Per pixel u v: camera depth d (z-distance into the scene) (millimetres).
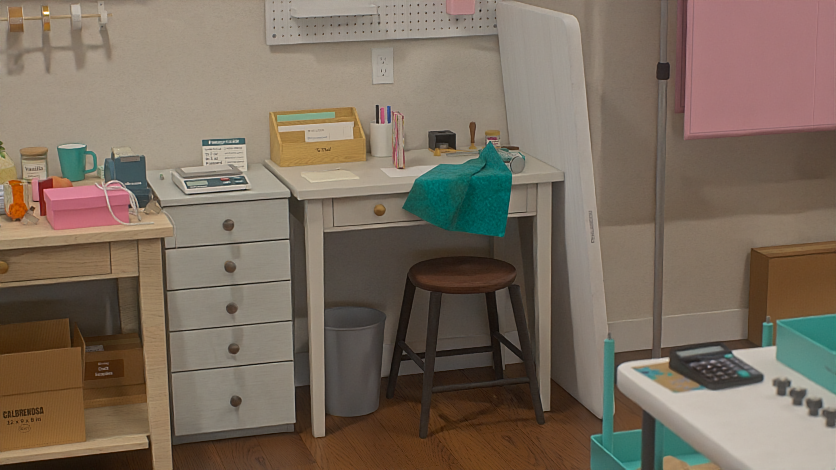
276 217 4534
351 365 4800
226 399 4612
